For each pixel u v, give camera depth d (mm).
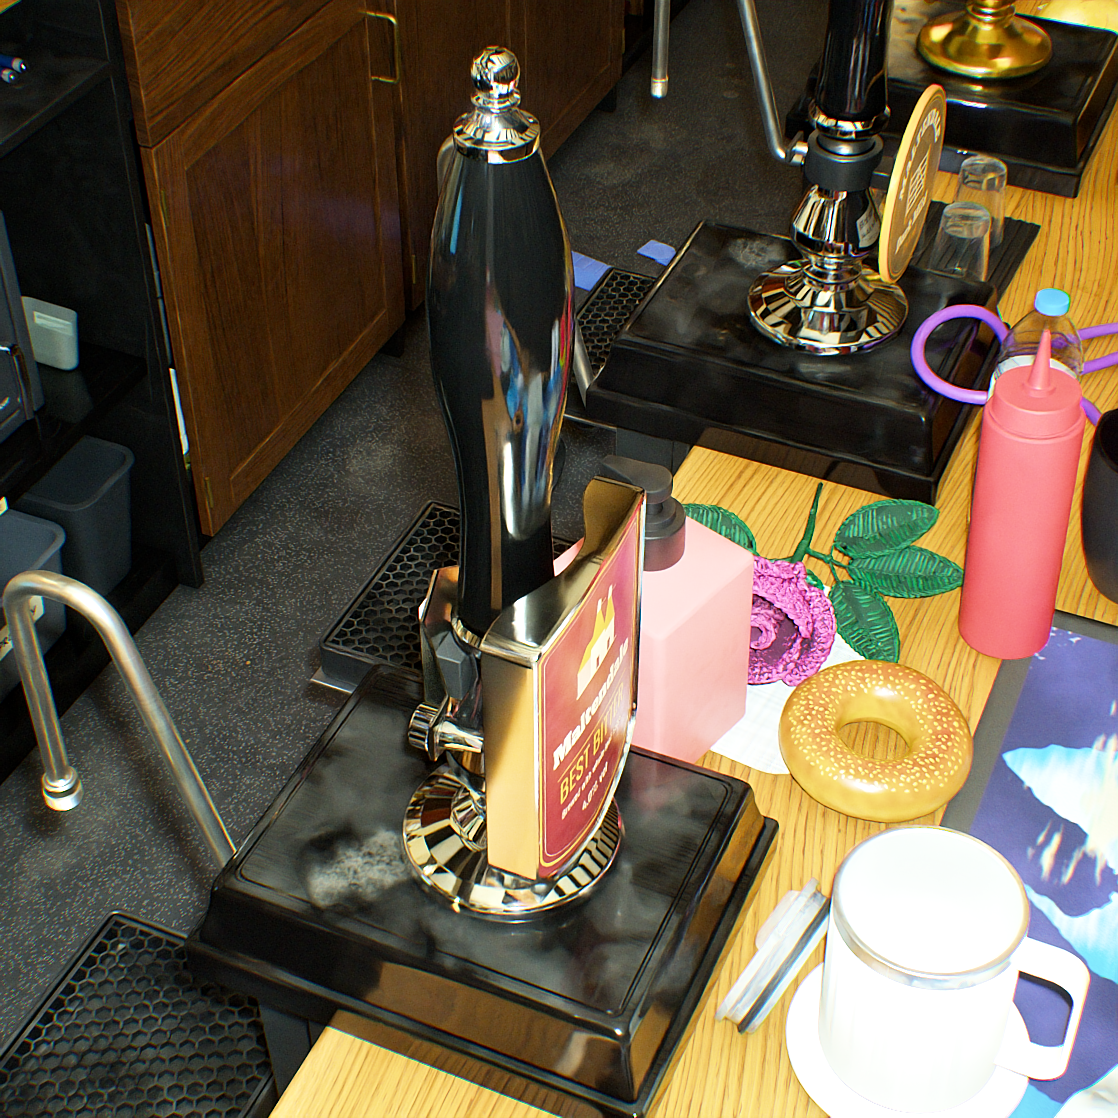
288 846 908
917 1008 804
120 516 2574
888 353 1216
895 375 1198
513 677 748
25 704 2468
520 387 703
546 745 785
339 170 2749
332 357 2892
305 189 2670
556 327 696
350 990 885
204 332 2506
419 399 3070
